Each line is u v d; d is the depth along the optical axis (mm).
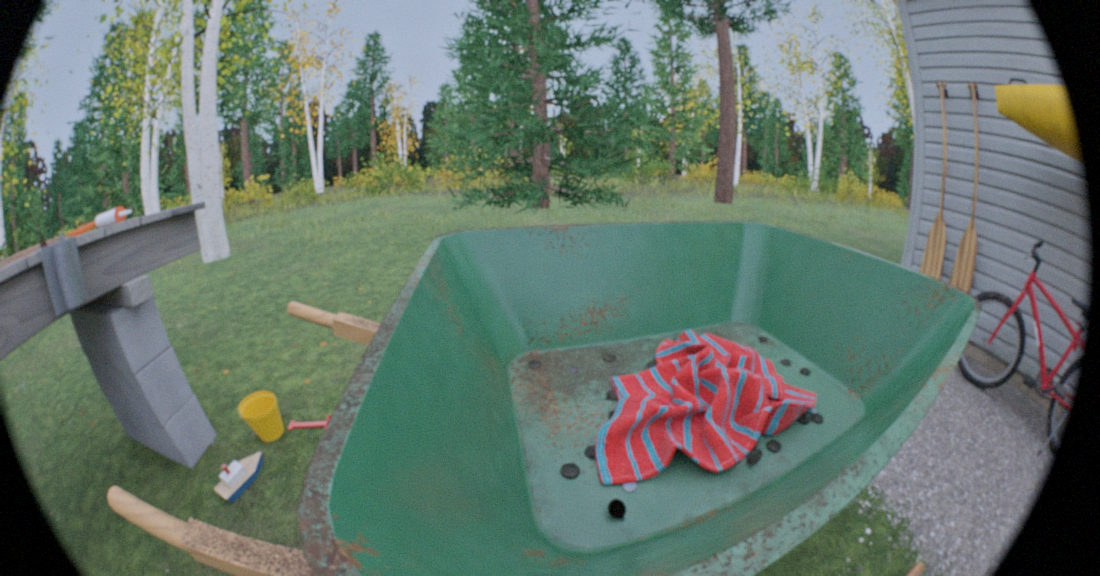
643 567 105
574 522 291
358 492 119
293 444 761
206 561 103
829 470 120
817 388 441
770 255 725
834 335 485
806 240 624
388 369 218
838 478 86
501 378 533
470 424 307
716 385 454
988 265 559
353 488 118
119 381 381
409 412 213
